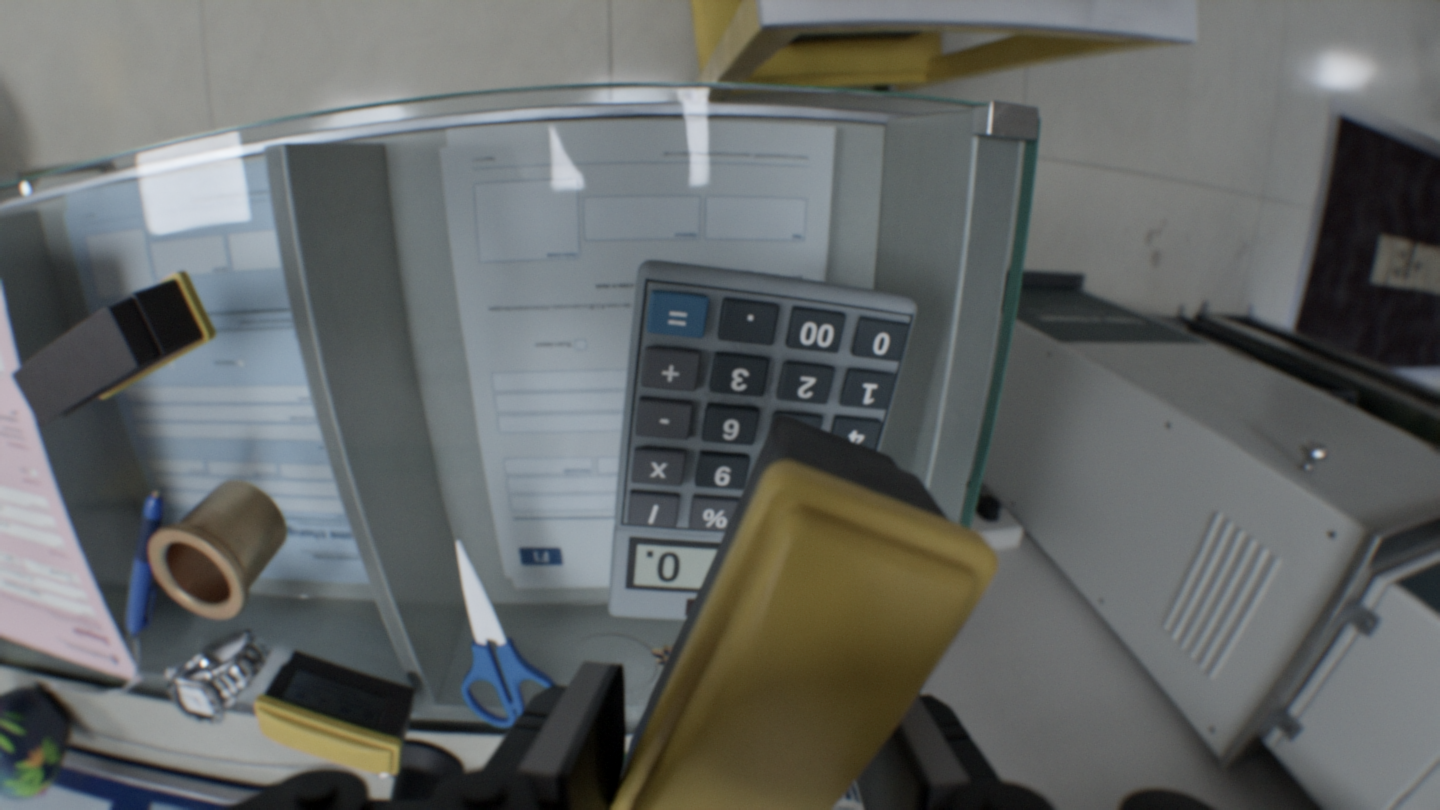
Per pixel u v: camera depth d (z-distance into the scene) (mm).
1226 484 463
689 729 69
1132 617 587
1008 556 801
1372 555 304
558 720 75
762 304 208
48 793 284
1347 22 913
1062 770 473
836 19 335
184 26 770
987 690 580
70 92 767
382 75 873
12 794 231
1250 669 412
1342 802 304
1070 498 721
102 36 740
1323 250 1165
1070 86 978
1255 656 409
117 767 311
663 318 206
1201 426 499
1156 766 454
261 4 784
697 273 206
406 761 310
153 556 194
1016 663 612
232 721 306
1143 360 688
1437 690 249
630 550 247
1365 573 313
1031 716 539
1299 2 898
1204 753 454
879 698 64
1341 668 335
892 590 63
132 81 789
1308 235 1147
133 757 325
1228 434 478
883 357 220
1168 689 515
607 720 84
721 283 208
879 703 64
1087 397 685
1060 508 743
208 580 218
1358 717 310
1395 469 392
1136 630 578
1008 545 818
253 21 794
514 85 911
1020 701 560
